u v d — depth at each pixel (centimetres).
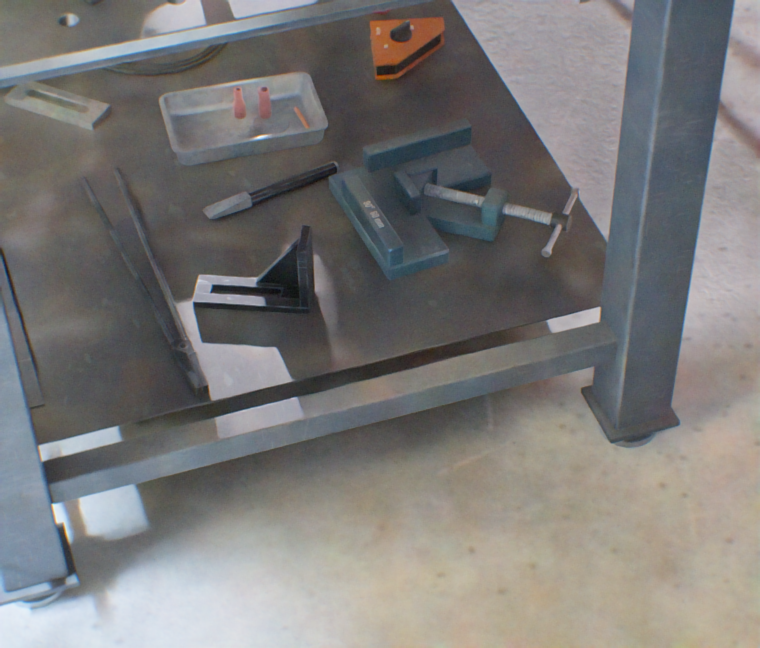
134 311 221.2
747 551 218.5
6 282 224.6
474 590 214.6
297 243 217.3
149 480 227.7
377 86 254.5
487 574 216.3
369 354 215.4
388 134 246.4
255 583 215.6
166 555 218.9
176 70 256.8
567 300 222.0
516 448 231.1
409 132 246.7
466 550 219.0
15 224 233.4
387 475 227.9
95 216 234.4
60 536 215.5
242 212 234.7
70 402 210.1
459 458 229.9
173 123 248.0
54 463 203.7
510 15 302.1
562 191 237.2
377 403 210.7
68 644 209.4
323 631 210.4
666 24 181.3
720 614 211.7
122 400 210.3
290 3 157.5
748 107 283.0
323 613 212.3
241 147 241.2
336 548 219.4
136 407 209.4
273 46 261.8
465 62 258.5
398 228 228.5
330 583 215.5
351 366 214.0
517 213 227.4
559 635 209.7
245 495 225.7
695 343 244.7
